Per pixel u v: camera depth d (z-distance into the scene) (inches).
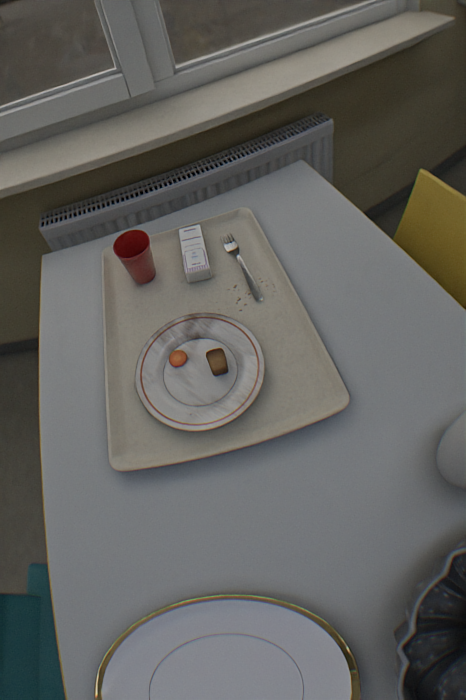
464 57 45.10
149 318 21.71
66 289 26.00
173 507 9.81
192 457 11.83
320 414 11.97
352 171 46.69
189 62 40.11
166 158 39.67
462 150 52.66
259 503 8.96
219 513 9.01
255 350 16.70
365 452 9.36
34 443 32.25
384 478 7.66
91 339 21.14
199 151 40.17
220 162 38.01
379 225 49.98
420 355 12.56
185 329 19.58
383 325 15.37
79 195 39.30
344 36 40.67
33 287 43.03
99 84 37.08
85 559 7.45
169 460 11.97
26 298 43.57
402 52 41.65
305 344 16.41
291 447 11.22
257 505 8.90
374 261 19.67
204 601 4.55
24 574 14.56
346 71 33.96
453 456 5.78
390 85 42.98
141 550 7.77
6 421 35.67
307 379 14.42
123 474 12.01
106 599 5.28
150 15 36.57
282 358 16.19
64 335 21.85
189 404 15.09
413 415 9.82
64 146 35.81
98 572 6.73
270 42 40.15
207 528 8.38
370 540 5.12
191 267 23.37
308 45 41.08
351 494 7.69
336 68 33.87
